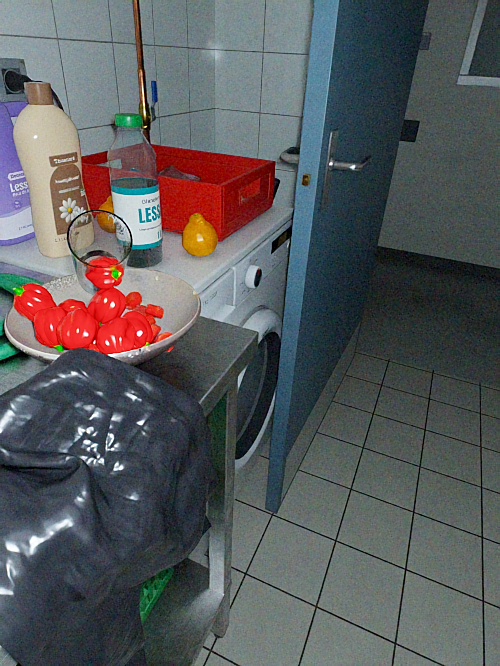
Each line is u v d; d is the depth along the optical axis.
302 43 1.535
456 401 1.839
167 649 0.838
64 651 0.340
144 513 0.378
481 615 1.125
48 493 0.335
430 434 1.667
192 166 1.178
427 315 2.458
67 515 0.320
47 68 1.031
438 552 1.265
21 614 0.293
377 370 1.997
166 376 0.523
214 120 1.789
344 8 0.691
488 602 1.153
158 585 0.896
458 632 1.089
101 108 1.216
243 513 1.342
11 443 0.358
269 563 1.214
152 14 1.306
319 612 1.113
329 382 1.583
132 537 0.360
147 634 0.858
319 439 1.618
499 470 1.534
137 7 1.156
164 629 0.867
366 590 1.164
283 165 1.768
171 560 0.437
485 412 1.789
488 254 2.867
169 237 0.939
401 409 1.780
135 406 0.427
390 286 2.754
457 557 1.255
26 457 0.350
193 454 0.482
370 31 0.857
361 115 0.969
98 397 0.407
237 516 1.333
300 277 0.914
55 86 1.063
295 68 1.582
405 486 1.457
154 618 0.883
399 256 3.098
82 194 0.815
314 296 1.026
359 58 0.838
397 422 1.715
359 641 1.061
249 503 1.373
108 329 0.446
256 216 1.064
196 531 0.473
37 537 0.306
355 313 1.717
